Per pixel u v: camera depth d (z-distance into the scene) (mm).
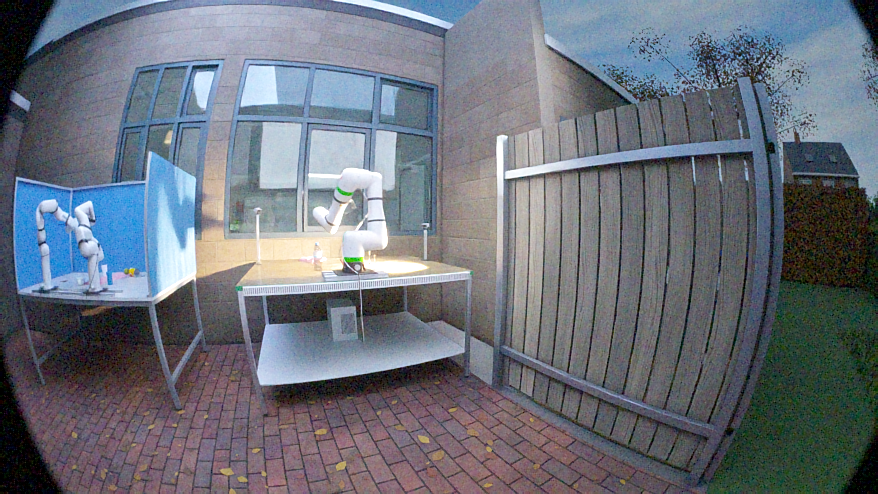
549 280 1648
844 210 2233
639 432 1064
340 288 1598
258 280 1500
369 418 1558
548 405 1612
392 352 2104
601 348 1330
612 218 1290
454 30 3197
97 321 1304
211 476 733
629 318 1204
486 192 2810
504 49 2456
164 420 931
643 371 1110
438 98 3434
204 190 2118
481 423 1555
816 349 1095
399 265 2338
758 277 653
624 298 1234
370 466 1133
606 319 1316
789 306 2426
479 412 1671
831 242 2741
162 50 1531
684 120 918
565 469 1083
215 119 2093
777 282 609
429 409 1705
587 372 1392
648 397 1063
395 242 3252
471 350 2687
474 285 3015
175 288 1471
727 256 805
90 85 941
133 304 969
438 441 1381
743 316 724
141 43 1306
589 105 2582
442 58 3421
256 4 2060
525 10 2149
